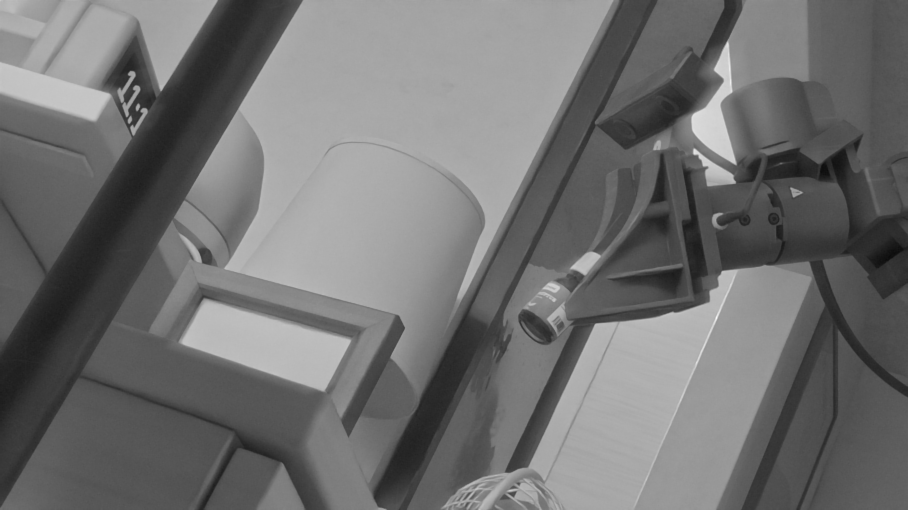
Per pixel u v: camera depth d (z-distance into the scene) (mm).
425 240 1644
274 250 1633
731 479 3136
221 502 671
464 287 1838
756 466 3338
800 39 2792
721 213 1321
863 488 3955
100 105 1120
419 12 2020
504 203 1881
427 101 1958
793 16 2757
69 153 1156
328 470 697
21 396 628
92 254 651
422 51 1993
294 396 682
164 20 2065
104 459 684
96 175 1172
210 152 686
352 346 1046
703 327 3616
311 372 1050
